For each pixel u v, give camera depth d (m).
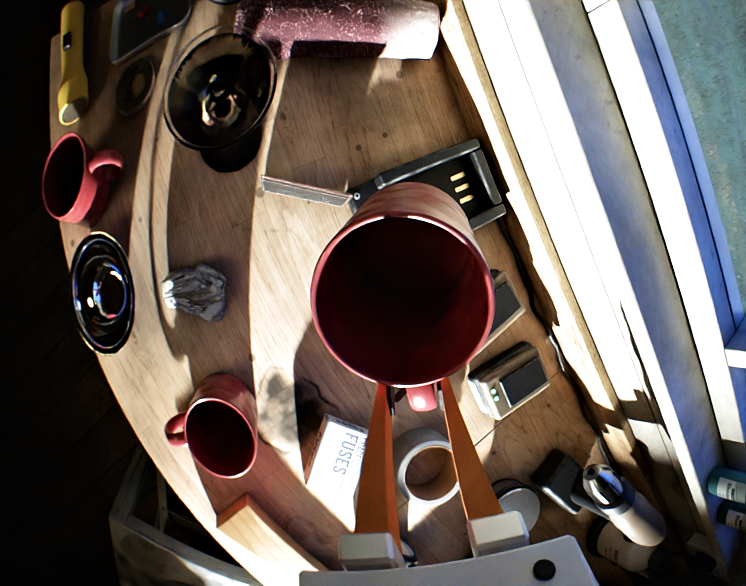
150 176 0.225
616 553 0.601
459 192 0.498
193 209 0.272
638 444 0.666
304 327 0.365
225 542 0.225
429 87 0.488
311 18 0.311
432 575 0.077
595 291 0.540
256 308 0.325
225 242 0.302
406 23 0.396
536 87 0.440
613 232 0.372
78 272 0.117
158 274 0.235
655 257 0.418
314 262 0.378
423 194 0.188
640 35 0.355
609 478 0.421
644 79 0.356
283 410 0.333
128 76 0.168
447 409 0.155
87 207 0.125
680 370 0.446
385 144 0.445
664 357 0.423
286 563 0.264
